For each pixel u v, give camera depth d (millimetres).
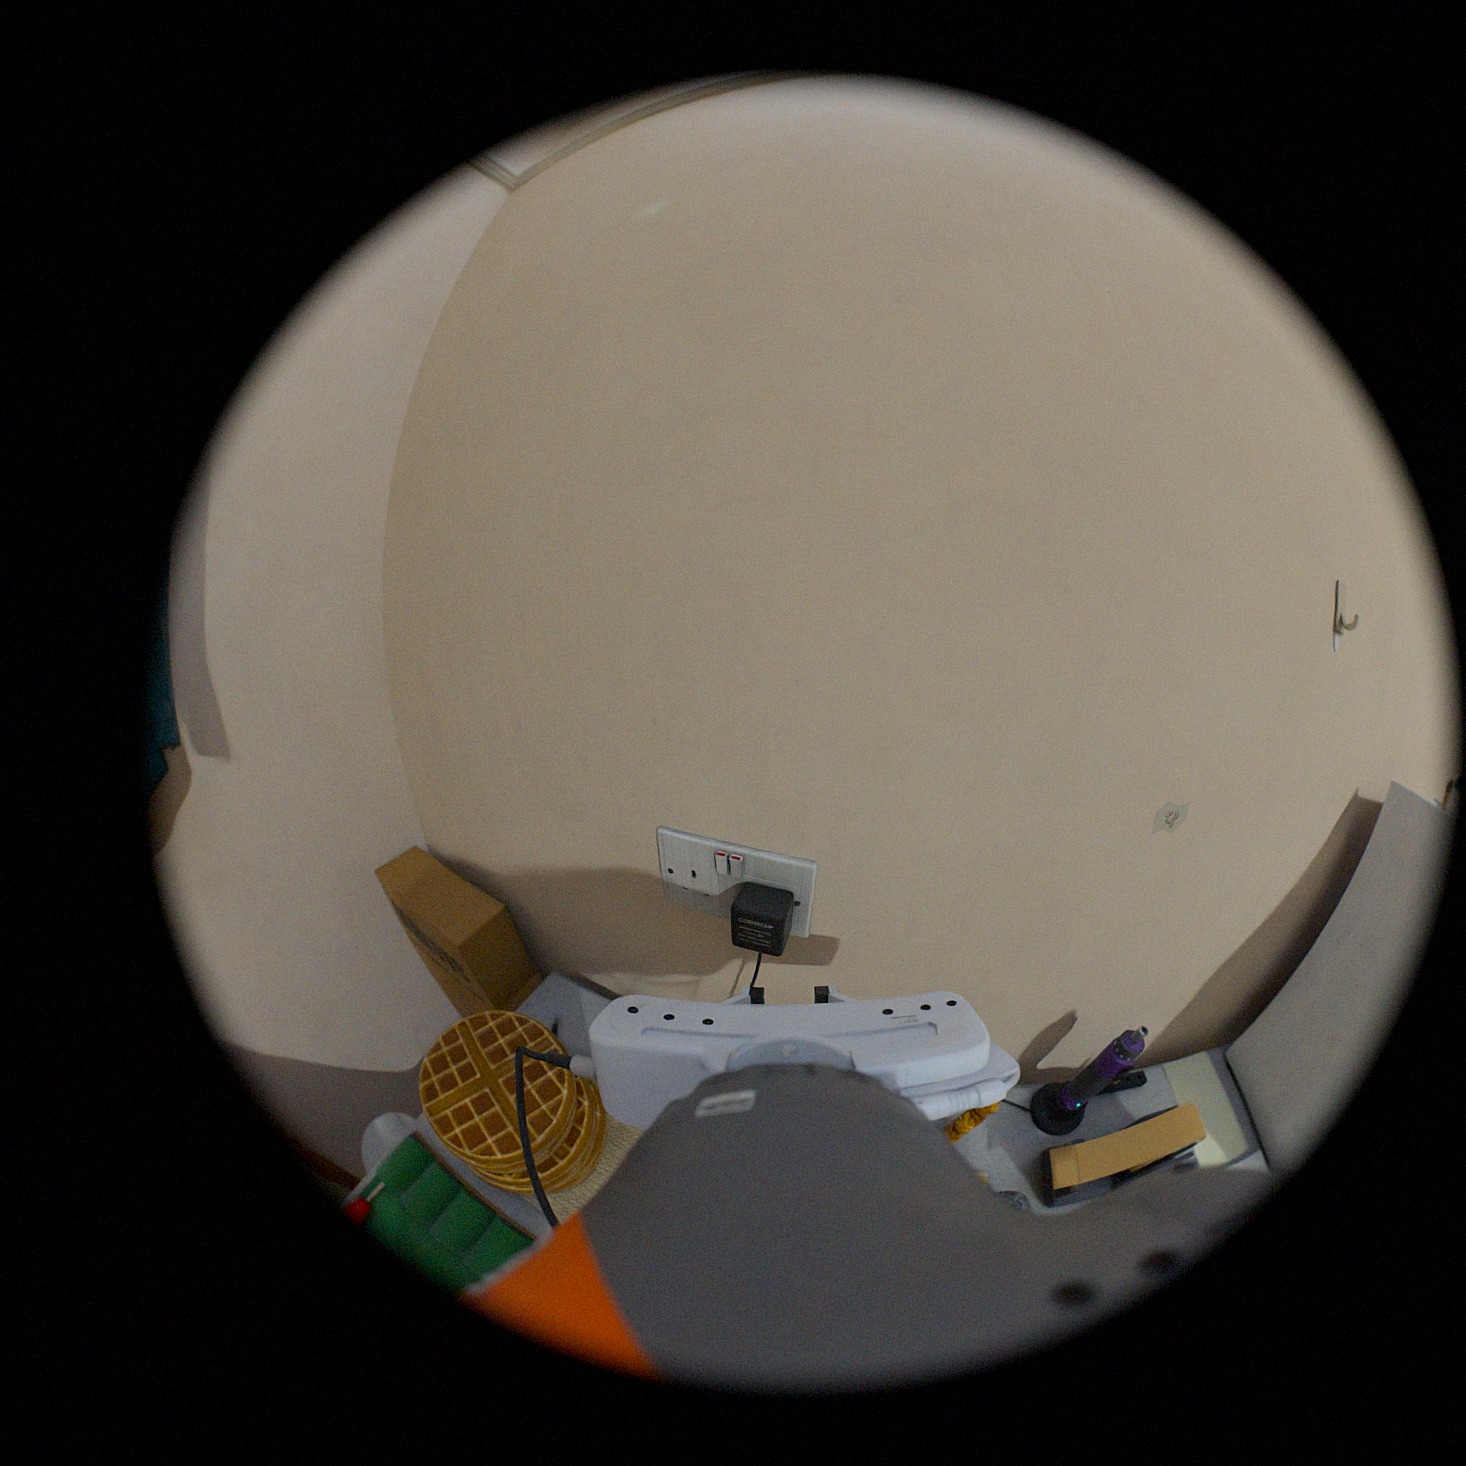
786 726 275
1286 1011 139
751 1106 64
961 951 298
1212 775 202
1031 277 123
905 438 201
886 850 285
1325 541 97
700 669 278
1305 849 173
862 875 296
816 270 161
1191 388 116
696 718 290
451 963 353
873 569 232
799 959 340
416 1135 117
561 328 207
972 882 277
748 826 307
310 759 277
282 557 167
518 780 368
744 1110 63
